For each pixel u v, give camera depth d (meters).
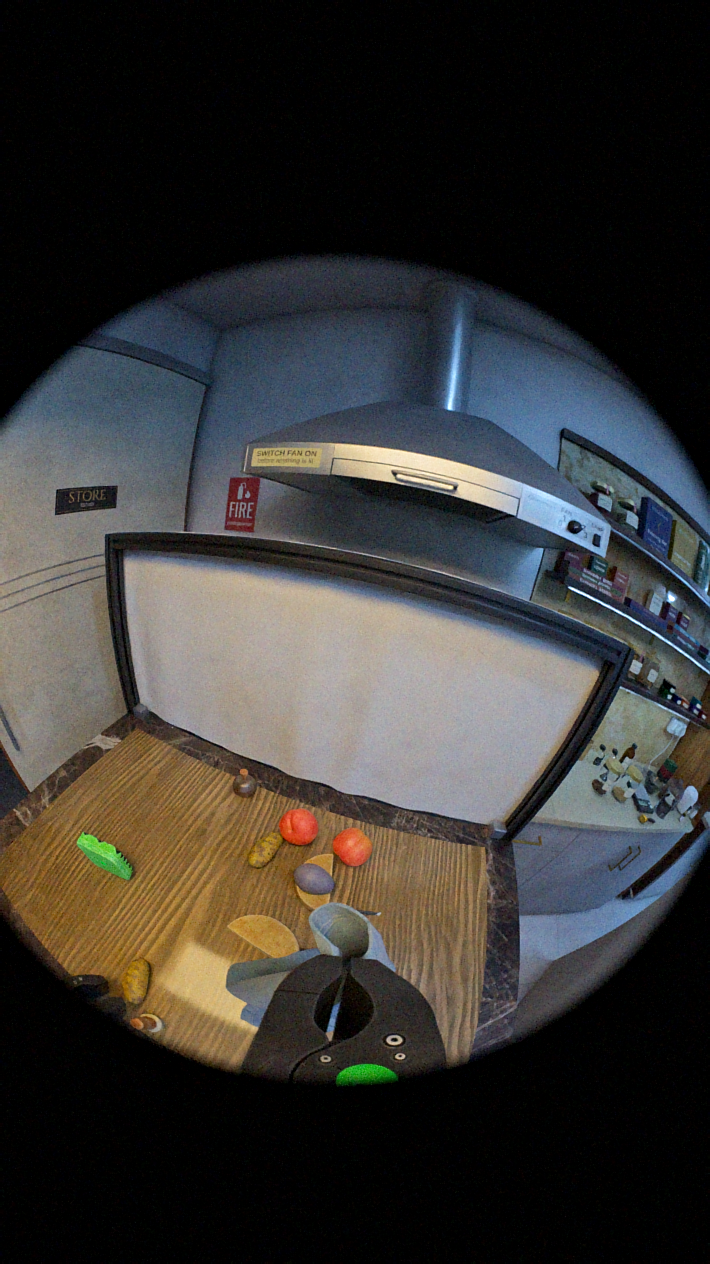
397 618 0.518
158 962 0.262
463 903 0.462
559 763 0.497
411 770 0.655
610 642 0.368
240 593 0.583
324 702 0.637
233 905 0.418
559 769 0.495
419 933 0.404
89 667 0.866
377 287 0.381
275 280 0.345
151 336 0.430
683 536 0.437
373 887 0.501
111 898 0.335
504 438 0.460
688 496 0.384
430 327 0.428
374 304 0.497
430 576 0.431
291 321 0.622
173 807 0.583
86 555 0.719
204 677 0.712
